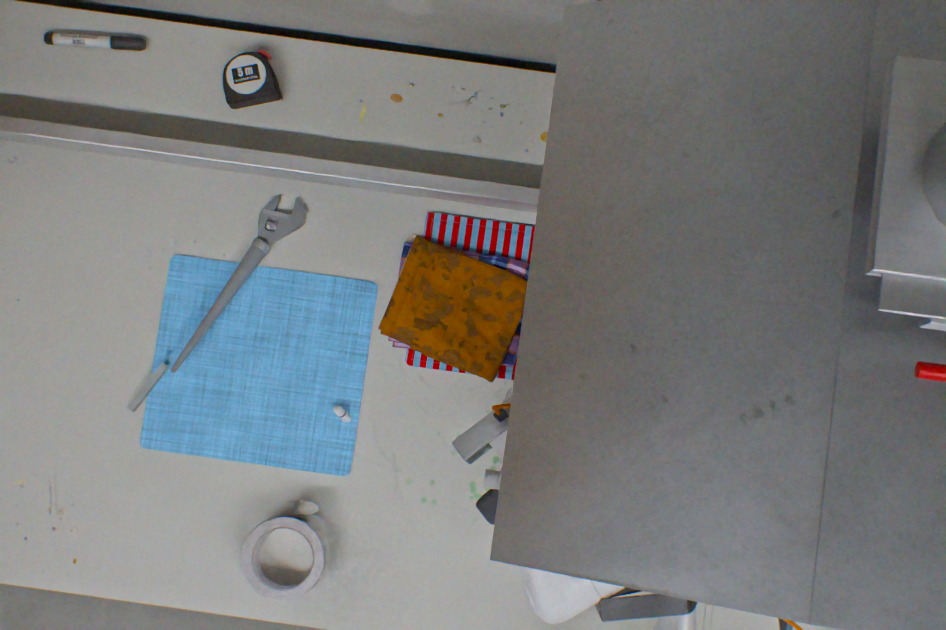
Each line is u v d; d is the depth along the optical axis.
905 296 0.926
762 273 1.058
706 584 1.042
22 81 1.871
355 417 1.814
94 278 1.839
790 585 0.996
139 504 1.803
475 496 1.803
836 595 0.981
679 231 1.116
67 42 1.862
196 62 1.874
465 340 1.807
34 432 1.815
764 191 1.070
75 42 1.862
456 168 1.857
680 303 1.103
